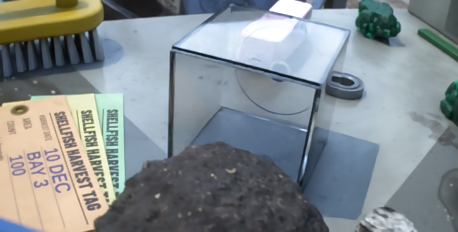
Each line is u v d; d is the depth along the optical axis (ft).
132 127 1.047
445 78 1.379
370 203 0.896
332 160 1.002
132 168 0.933
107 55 1.323
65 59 1.289
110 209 0.571
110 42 1.394
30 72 1.217
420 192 0.930
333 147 1.041
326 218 0.856
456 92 1.155
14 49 1.260
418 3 1.789
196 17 1.595
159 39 1.431
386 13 1.522
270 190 0.587
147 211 0.503
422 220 0.861
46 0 1.283
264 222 0.518
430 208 0.890
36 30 1.163
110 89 1.172
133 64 1.288
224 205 0.521
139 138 1.016
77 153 0.933
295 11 1.440
